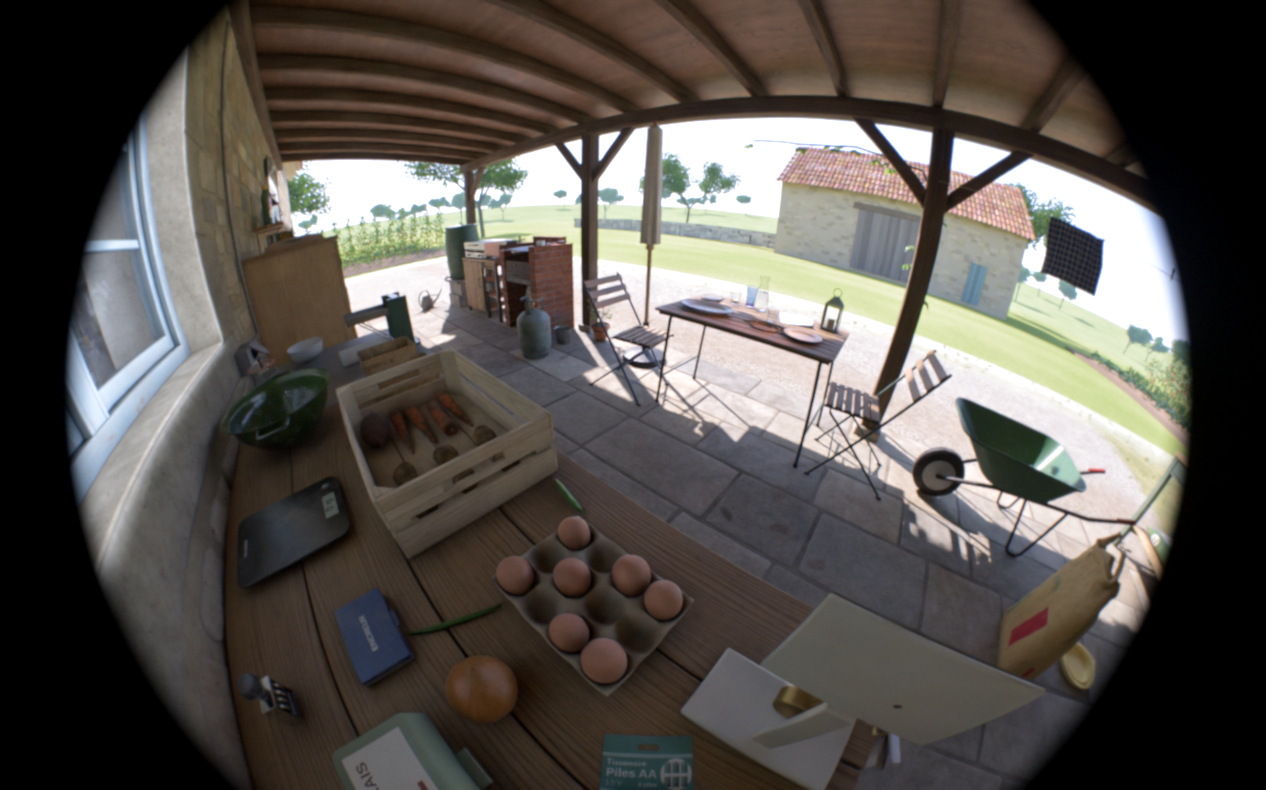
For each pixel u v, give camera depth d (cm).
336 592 31.2
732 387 271.1
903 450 196.7
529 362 301.9
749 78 156.7
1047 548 101.5
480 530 44.5
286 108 143.3
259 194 133.8
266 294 97.0
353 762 12.0
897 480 171.0
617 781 18.6
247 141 92.5
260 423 53.4
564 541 39.9
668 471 183.4
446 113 228.1
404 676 24.7
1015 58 45.2
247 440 42.3
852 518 149.0
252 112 96.0
